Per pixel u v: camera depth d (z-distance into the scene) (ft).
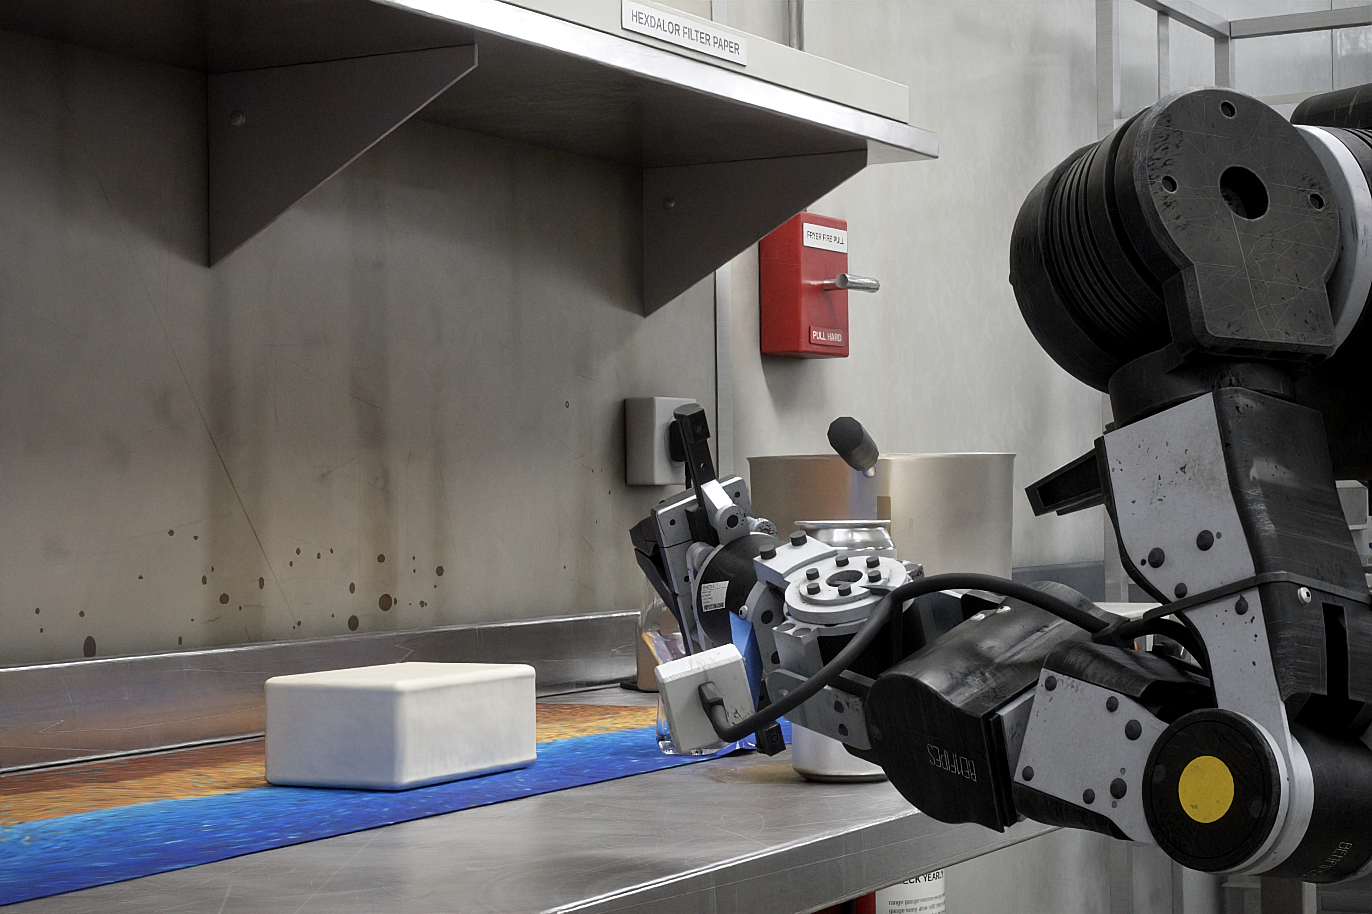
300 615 6.510
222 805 4.808
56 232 5.758
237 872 3.945
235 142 6.182
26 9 5.389
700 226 7.993
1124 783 3.020
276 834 4.360
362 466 6.757
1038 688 3.139
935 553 6.981
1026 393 10.992
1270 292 3.091
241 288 6.329
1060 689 3.113
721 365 8.530
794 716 3.467
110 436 5.900
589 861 4.009
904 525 6.955
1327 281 3.153
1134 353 3.204
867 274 9.582
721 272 8.543
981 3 10.630
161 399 6.058
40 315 5.707
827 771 5.035
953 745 3.214
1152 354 3.114
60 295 5.765
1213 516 3.018
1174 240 3.054
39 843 4.302
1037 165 11.162
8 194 5.628
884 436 9.688
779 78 6.995
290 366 6.495
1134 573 3.091
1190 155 3.114
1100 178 3.138
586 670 7.587
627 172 8.018
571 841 4.248
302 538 6.524
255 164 6.152
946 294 10.243
